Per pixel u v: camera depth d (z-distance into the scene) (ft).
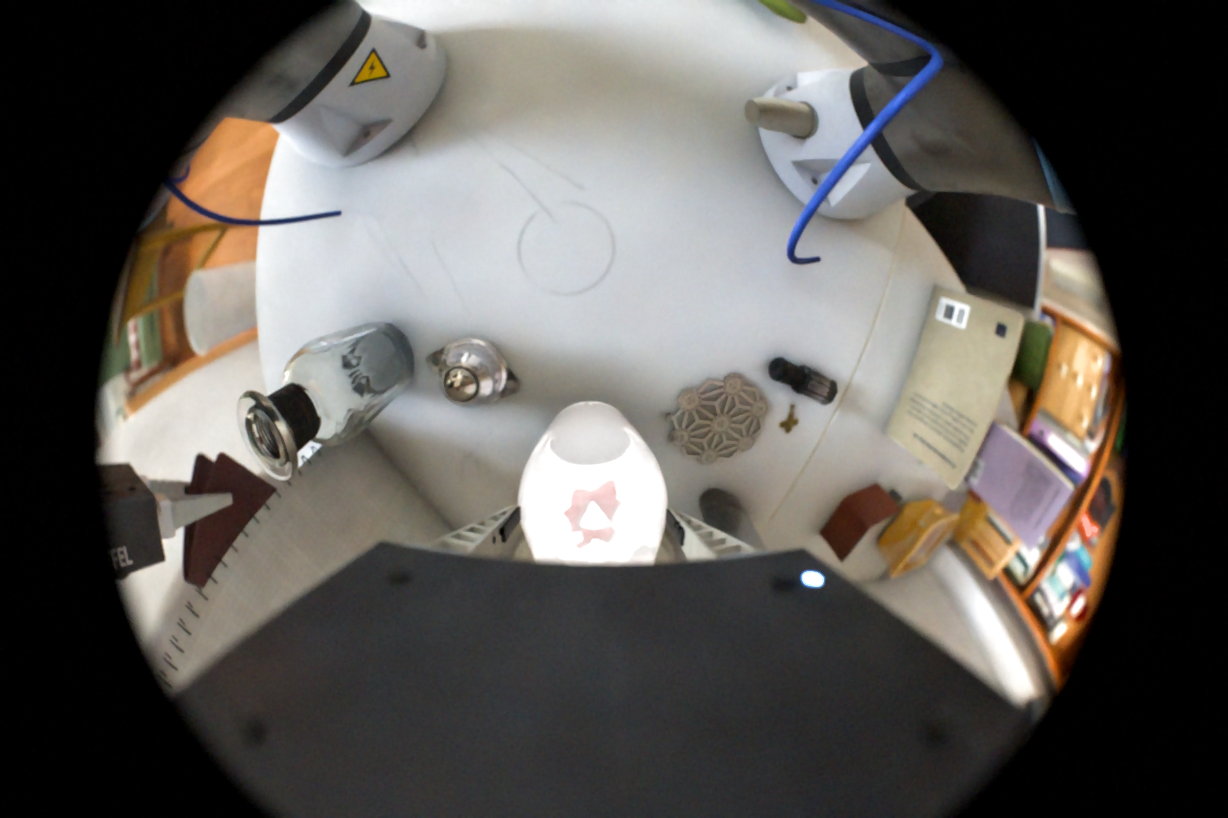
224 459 0.328
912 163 0.187
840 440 0.894
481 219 0.501
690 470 0.888
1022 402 1.179
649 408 0.770
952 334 0.554
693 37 0.259
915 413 0.745
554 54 0.291
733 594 0.177
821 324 0.676
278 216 0.337
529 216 0.512
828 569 0.191
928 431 0.684
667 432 0.812
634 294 0.621
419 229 0.486
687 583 0.195
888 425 0.874
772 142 0.398
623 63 0.319
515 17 0.194
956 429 0.564
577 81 0.344
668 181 0.492
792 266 0.595
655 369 0.717
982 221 0.423
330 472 0.544
